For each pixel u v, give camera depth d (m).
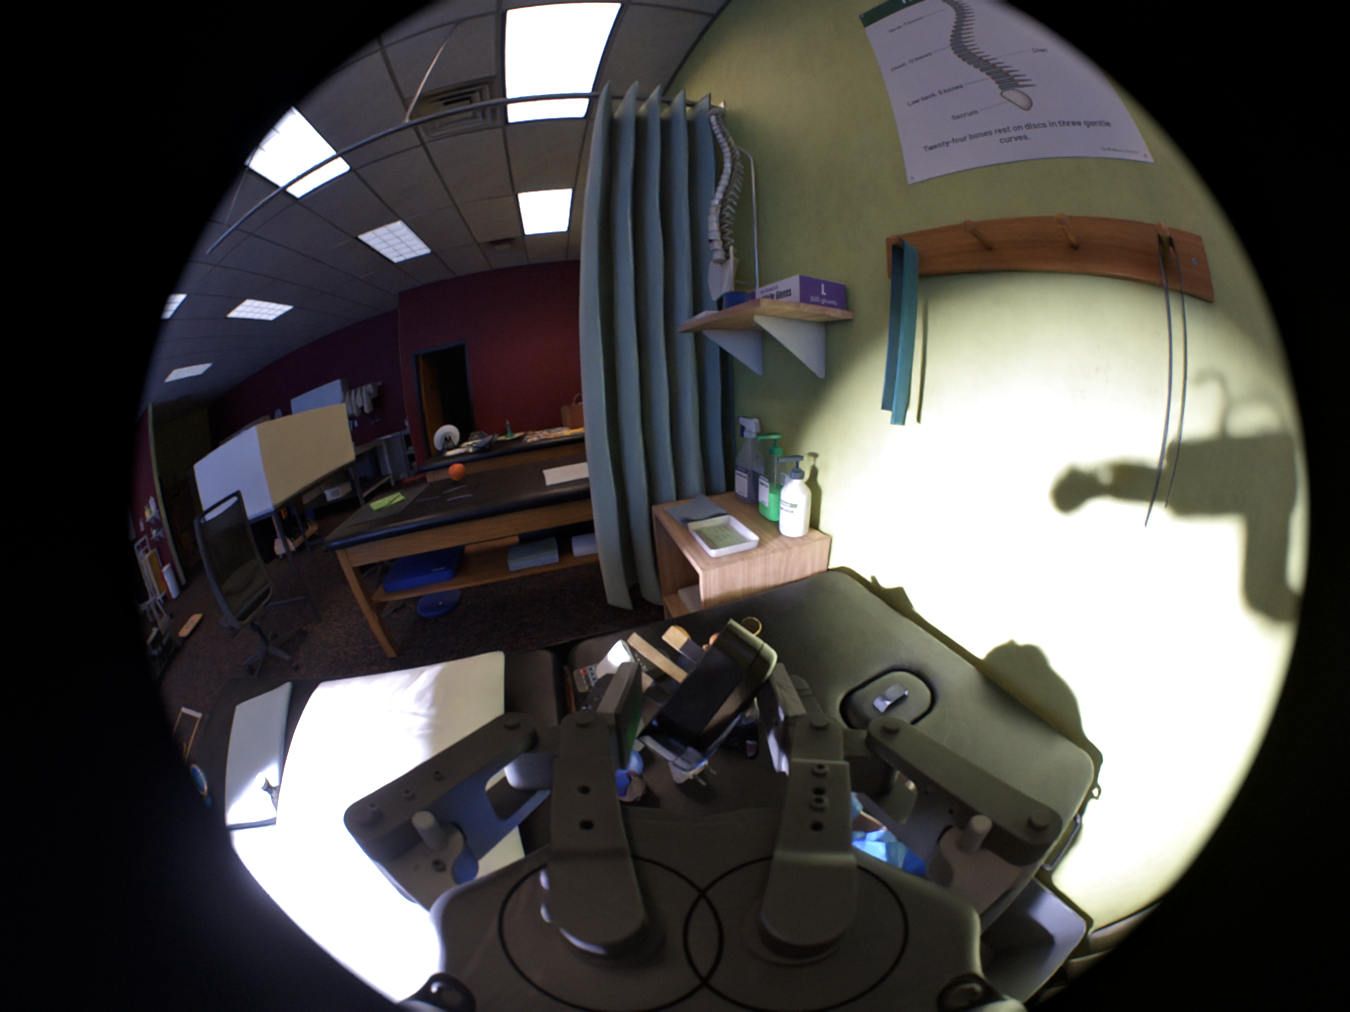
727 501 1.166
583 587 2.089
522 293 4.402
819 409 0.866
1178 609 0.177
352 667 1.171
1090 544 0.326
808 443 0.938
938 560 0.612
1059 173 0.168
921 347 0.549
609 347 1.152
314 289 1.797
